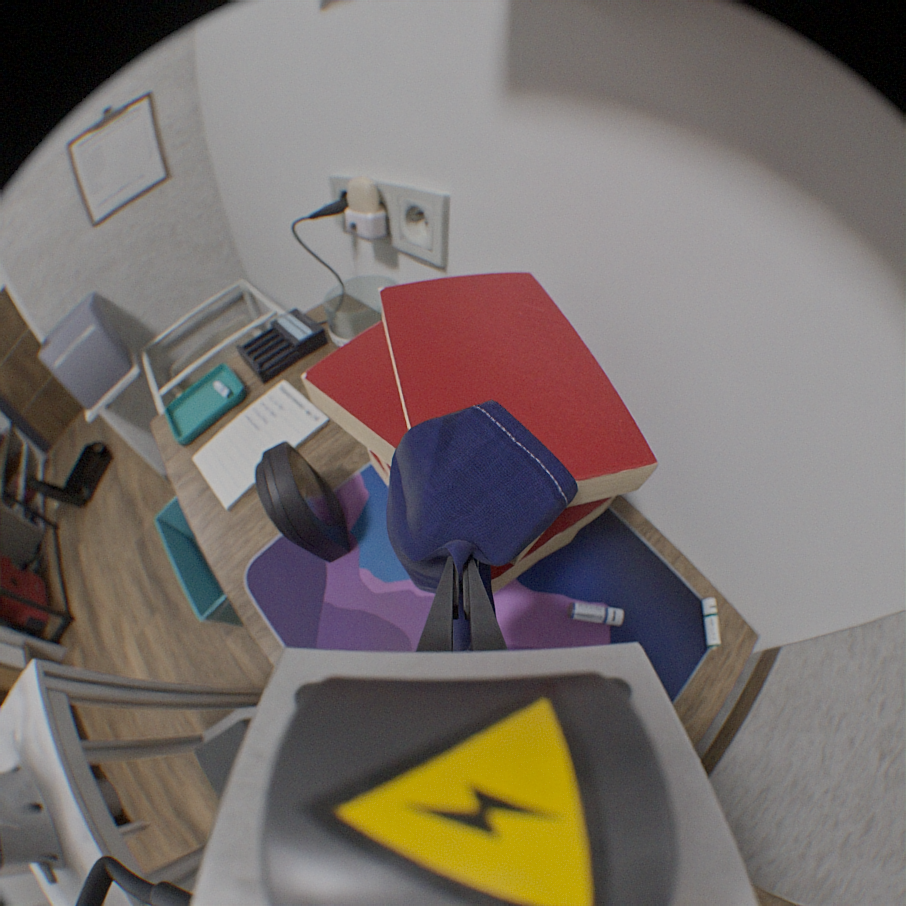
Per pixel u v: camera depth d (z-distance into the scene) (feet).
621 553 1.127
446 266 1.003
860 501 0.532
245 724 2.506
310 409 1.212
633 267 0.622
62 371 1.254
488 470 0.481
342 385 0.649
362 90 0.474
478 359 0.582
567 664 0.215
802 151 0.166
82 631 3.112
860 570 0.609
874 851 0.206
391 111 0.537
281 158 0.921
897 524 0.463
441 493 0.472
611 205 0.529
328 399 0.649
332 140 0.726
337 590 1.010
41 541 3.119
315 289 1.753
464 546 0.455
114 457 4.149
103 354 1.539
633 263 0.614
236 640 3.480
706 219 0.421
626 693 0.186
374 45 0.280
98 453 4.052
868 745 0.403
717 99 0.181
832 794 0.406
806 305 0.398
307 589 1.002
